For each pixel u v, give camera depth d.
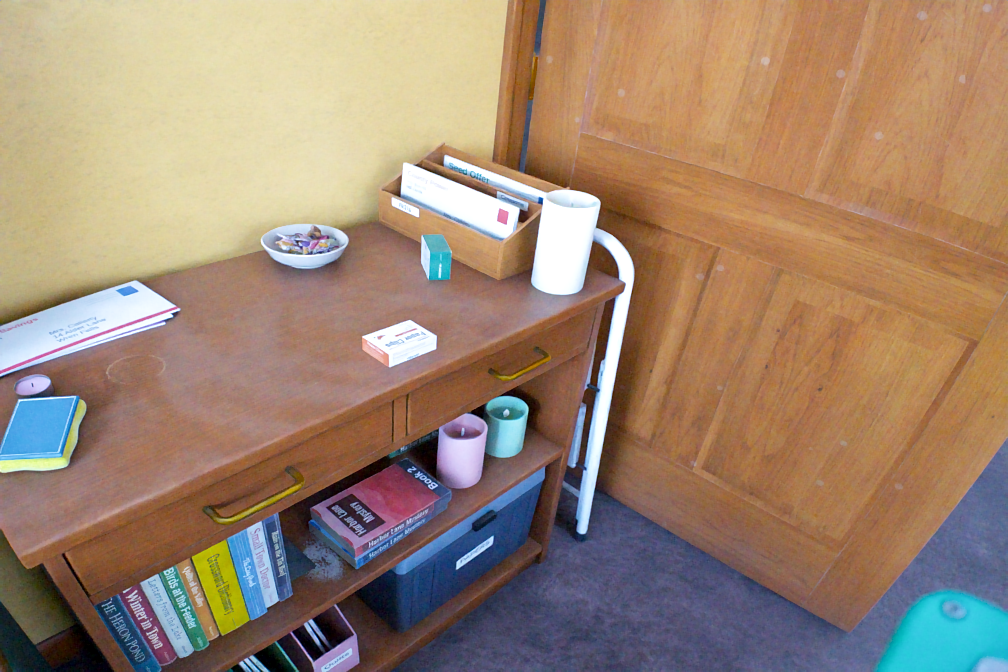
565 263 0.955
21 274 0.811
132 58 0.778
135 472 0.615
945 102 0.881
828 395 1.186
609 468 1.623
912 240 0.991
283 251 1.004
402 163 1.171
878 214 1.011
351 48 0.990
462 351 0.836
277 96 0.947
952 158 0.908
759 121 1.063
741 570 1.495
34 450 0.594
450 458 1.105
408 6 1.020
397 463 1.122
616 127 1.228
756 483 1.367
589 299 0.988
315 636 1.083
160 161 0.875
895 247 1.011
